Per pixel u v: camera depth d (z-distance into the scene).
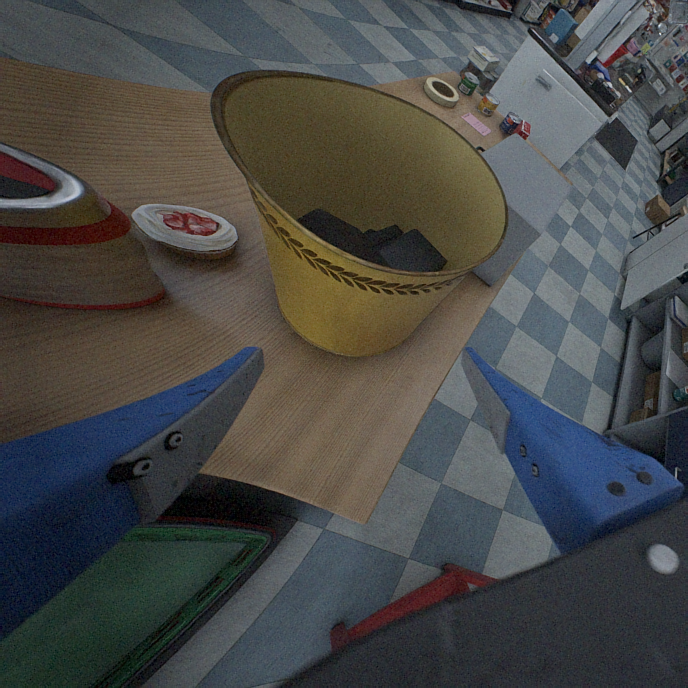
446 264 0.552
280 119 0.290
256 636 0.677
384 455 0.457
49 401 0.283
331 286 0.303
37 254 0.249
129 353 0.311
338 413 0.430
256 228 0.426
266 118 0.276
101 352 0.303
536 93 1.758
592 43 1.630
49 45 0.884
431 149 0.448
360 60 1.612
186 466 0.058
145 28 1.023
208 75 1.067
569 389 1.866
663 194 4.962
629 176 4.153
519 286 1.903
